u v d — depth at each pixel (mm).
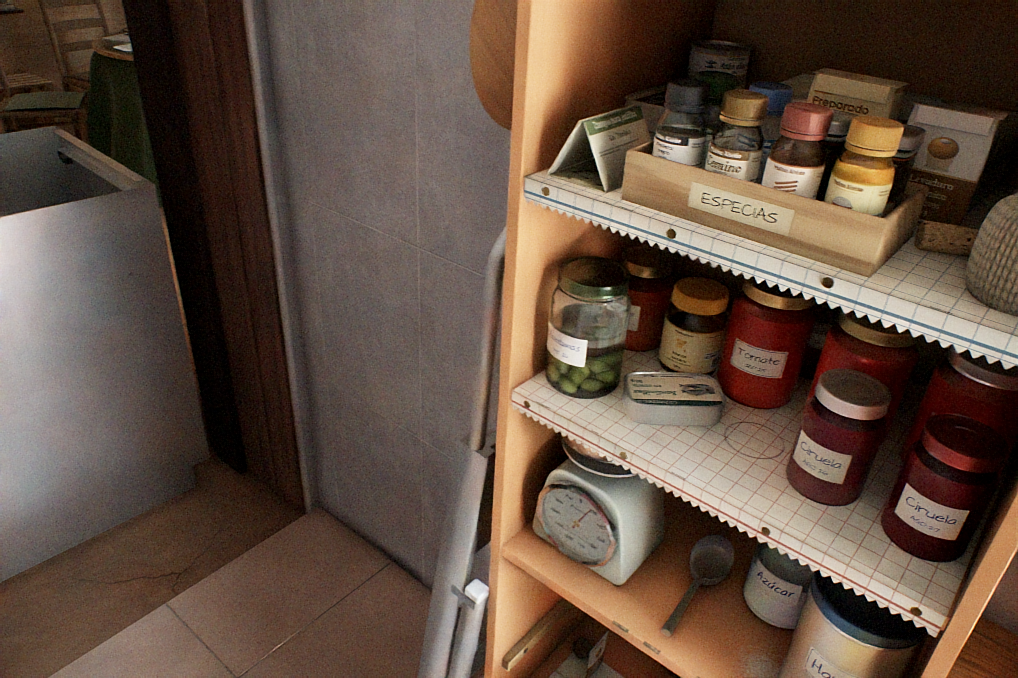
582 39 726
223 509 2112
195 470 2242
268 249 1698
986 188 719
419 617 1837
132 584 1878
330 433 1949
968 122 614
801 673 776
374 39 1312
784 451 790
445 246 1393
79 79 4344
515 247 772
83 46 4439
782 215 597
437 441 1647
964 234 604
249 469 2238
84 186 2030
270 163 1605
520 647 1148
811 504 722
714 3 899
